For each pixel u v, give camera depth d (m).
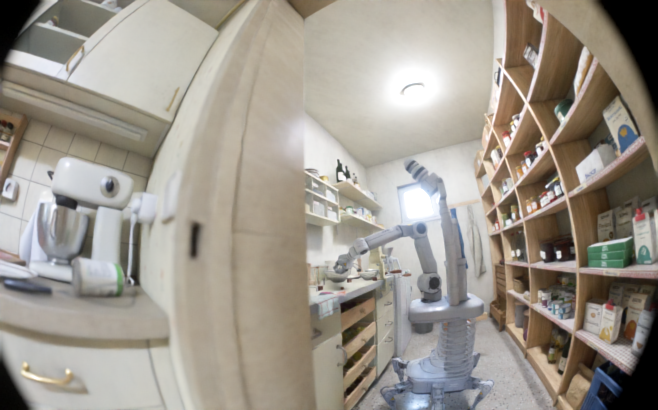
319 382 0.607
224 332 0.185
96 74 0.244
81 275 0.165
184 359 0.161
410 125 2.174
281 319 0.275
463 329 0.759
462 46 0.998
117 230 0.385
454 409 0.593
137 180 0.623
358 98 1.784
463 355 0.716
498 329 1.366
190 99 0.444
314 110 1.948
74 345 0.086
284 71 0.408
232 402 0.155
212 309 0.182
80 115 0.273
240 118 0.265
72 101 0.224
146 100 0.429
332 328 0.756
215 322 0.180
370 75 1.488
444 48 1.075
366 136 2.433
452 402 0.663
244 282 0.239
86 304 0.146
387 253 1.553
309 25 1.009
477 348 1.195
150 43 0.394
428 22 0.879
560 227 0.739
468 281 2.104
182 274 0.176
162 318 0.222
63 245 0.210
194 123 0.311
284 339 0.269
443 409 0.476
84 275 0.172
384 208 3.016
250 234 0.264
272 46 0.381
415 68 1.351
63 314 0.083
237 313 0.218
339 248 2.032
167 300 0.241
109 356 0.132
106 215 0.357
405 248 2.715
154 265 0.323
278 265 0.297
